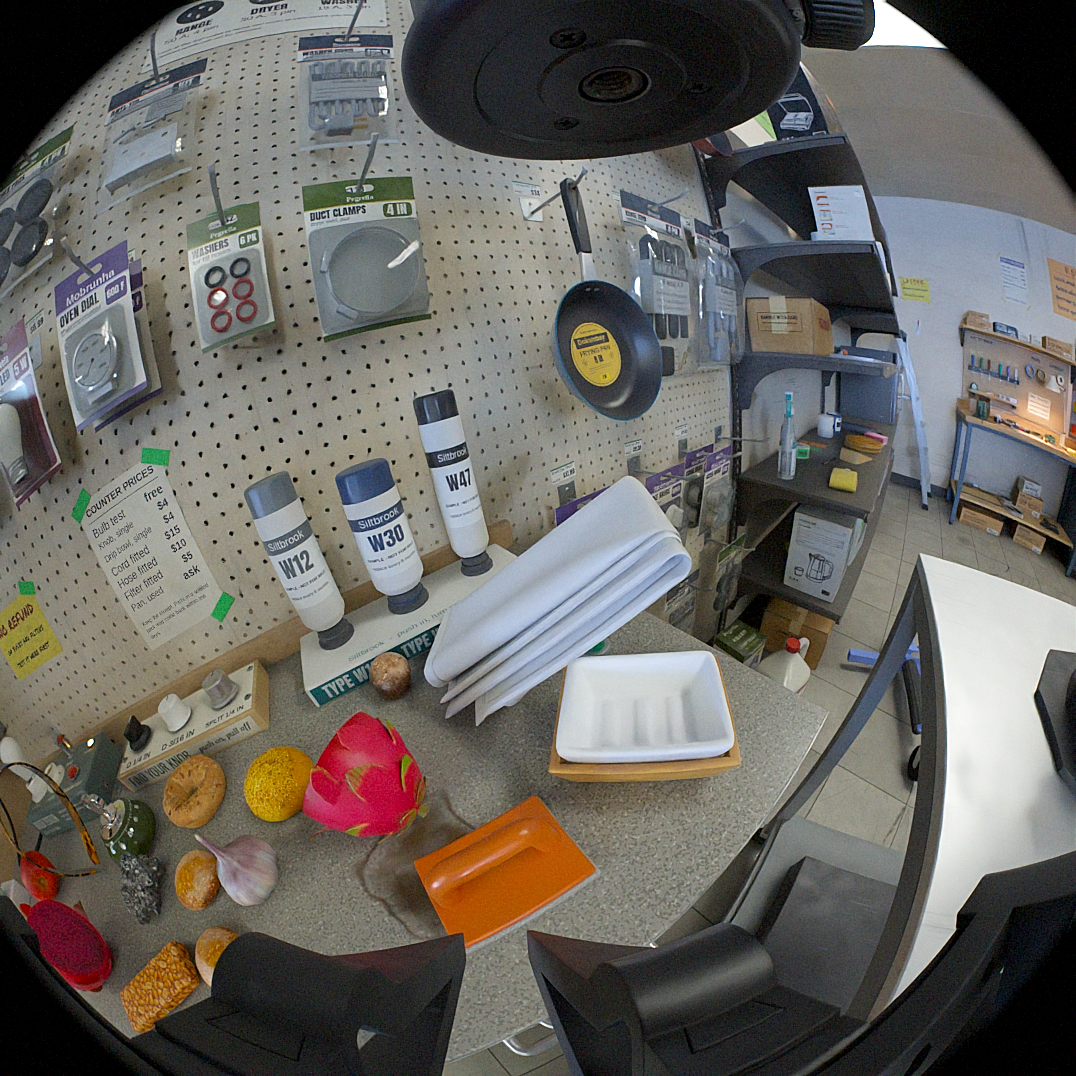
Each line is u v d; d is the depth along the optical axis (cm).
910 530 176.3
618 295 43.0
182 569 30.9
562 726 22.4
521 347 48.7
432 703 31.9
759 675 27.3
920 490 222.0
